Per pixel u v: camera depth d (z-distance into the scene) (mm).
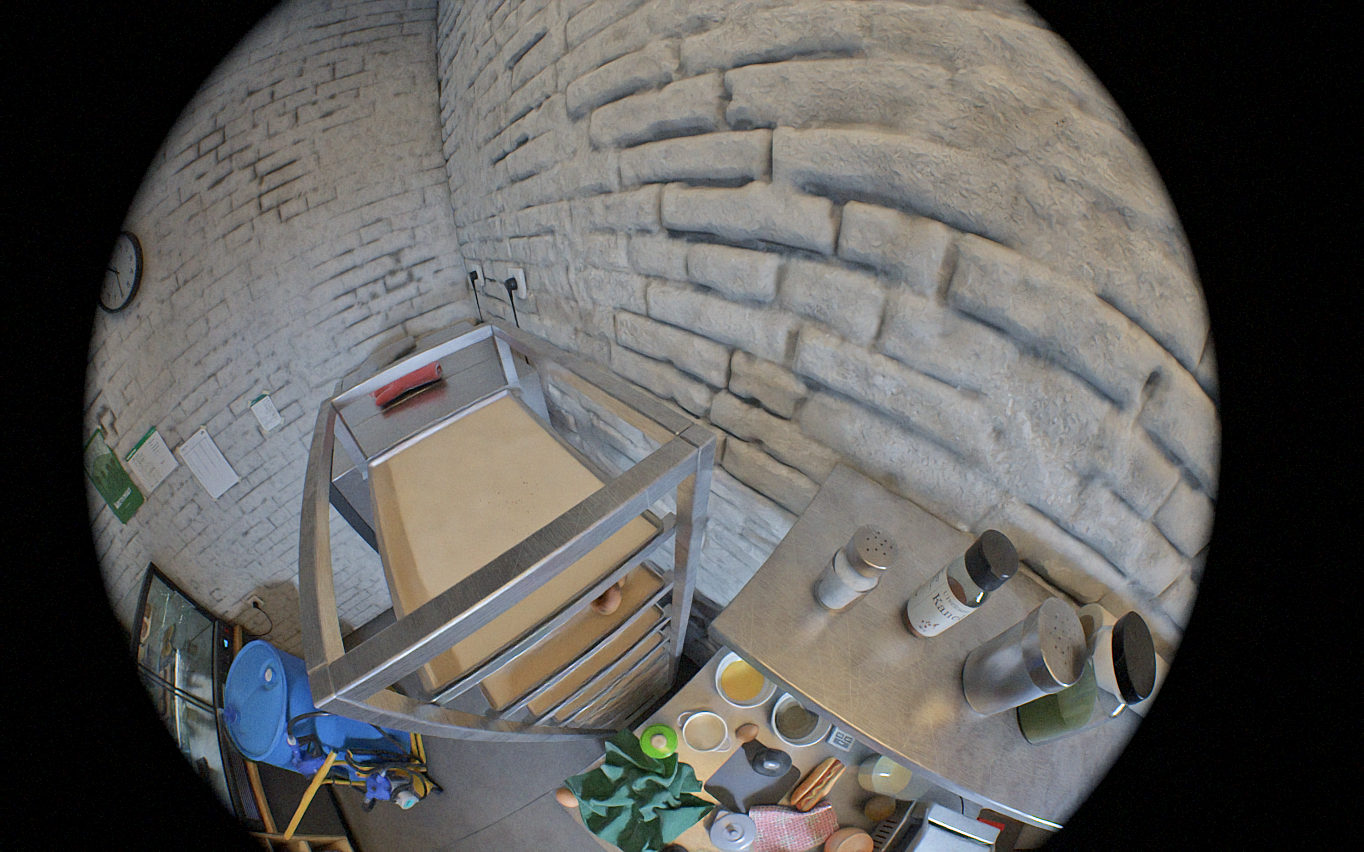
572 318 692
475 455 478
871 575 179
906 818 219
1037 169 77
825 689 176
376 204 765
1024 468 187
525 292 791
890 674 172
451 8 331
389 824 469
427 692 201
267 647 490
